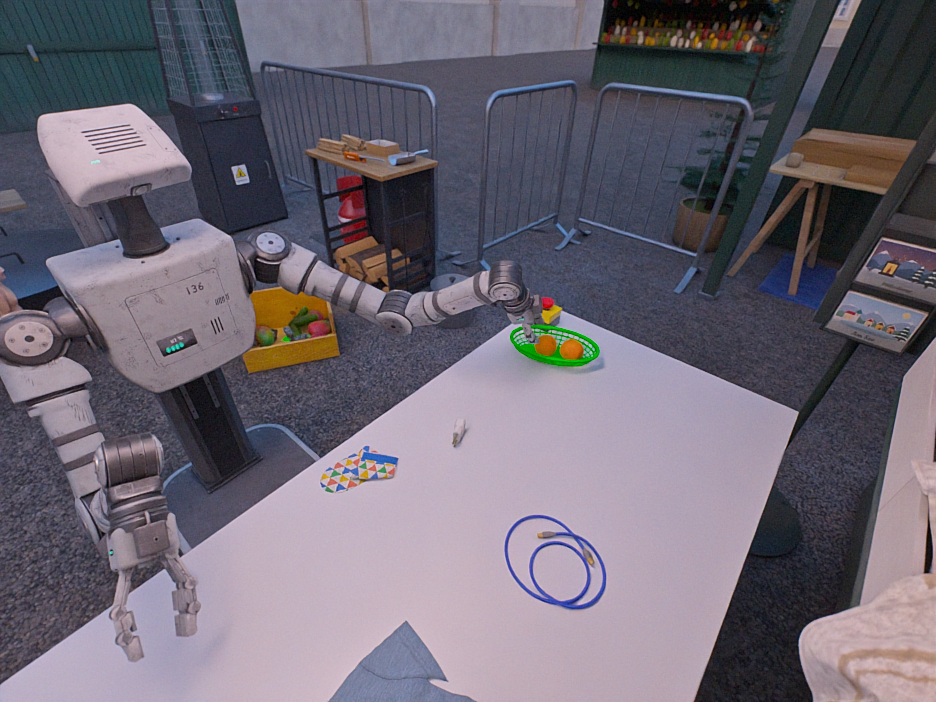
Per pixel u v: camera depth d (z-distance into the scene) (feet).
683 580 2.383
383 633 2.155
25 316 2.414
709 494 2.814
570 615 2.235
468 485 2.834
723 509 2.730
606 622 2.212
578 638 2.153
